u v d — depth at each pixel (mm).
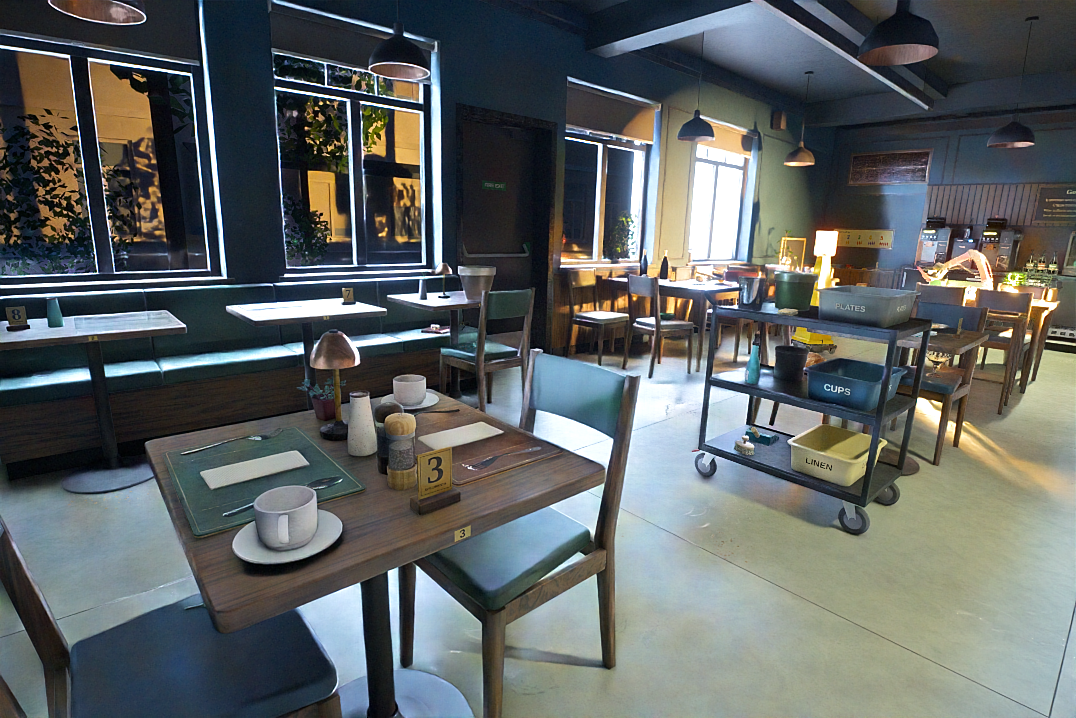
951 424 3689
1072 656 1586
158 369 2817
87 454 2705
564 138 4908
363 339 3699
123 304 2940
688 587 1911
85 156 2897
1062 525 2360
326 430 1187
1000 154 7017
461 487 983
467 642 1627
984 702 1426
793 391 2480
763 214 7498
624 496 2572
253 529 802
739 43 5373
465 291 3573
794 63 5915
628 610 1787
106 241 3033
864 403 2198
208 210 3339
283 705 880
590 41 4807
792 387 2546
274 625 1028
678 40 5360
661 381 4604
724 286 5081
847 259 8645
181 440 1154
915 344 2537
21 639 1550
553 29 4594
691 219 6412
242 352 3234
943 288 4697
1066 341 6419
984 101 6140
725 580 1954
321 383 3407
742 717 1385
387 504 914
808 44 5307
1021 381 4716
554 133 4814
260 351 3271
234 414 3102
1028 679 1502
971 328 3135
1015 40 4865
